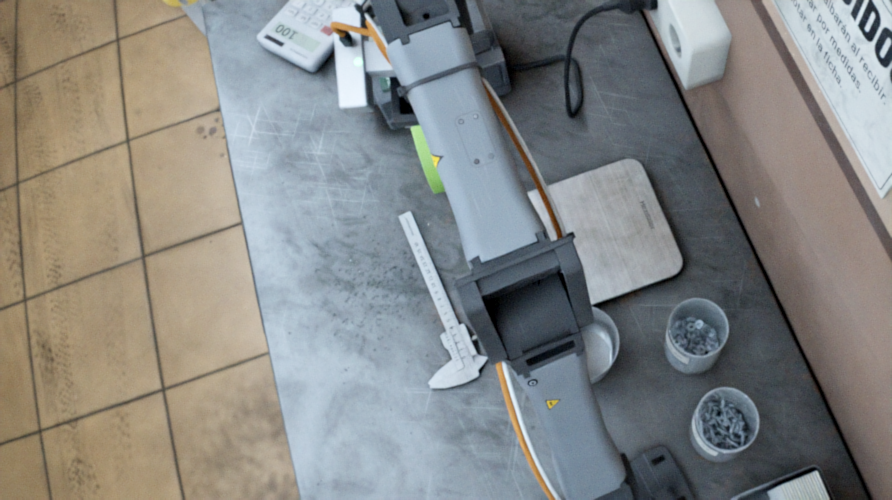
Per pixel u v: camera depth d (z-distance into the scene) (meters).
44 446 1.776
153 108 2.127
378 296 1.005
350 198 1.059
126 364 1.854
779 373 0.955
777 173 0.860
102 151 2.082
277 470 1.755
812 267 0.852
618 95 1.111
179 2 2.006
